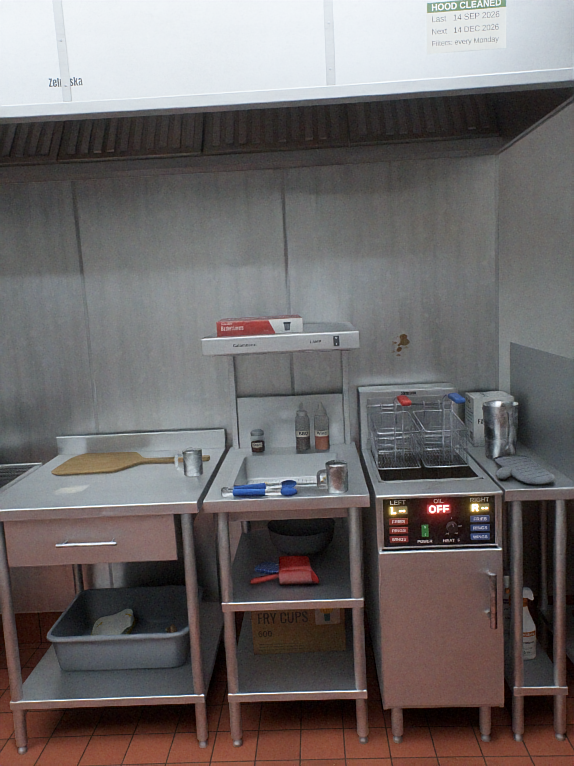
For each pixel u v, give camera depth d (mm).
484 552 2123
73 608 2688
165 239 2786
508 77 1713
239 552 2657
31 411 2918
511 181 2707
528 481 2133
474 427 2644
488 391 2835
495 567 2129
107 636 2417
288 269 2785
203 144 2600
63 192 2771
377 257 2767
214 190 2749
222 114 2678
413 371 2833
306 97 1737
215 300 2817
